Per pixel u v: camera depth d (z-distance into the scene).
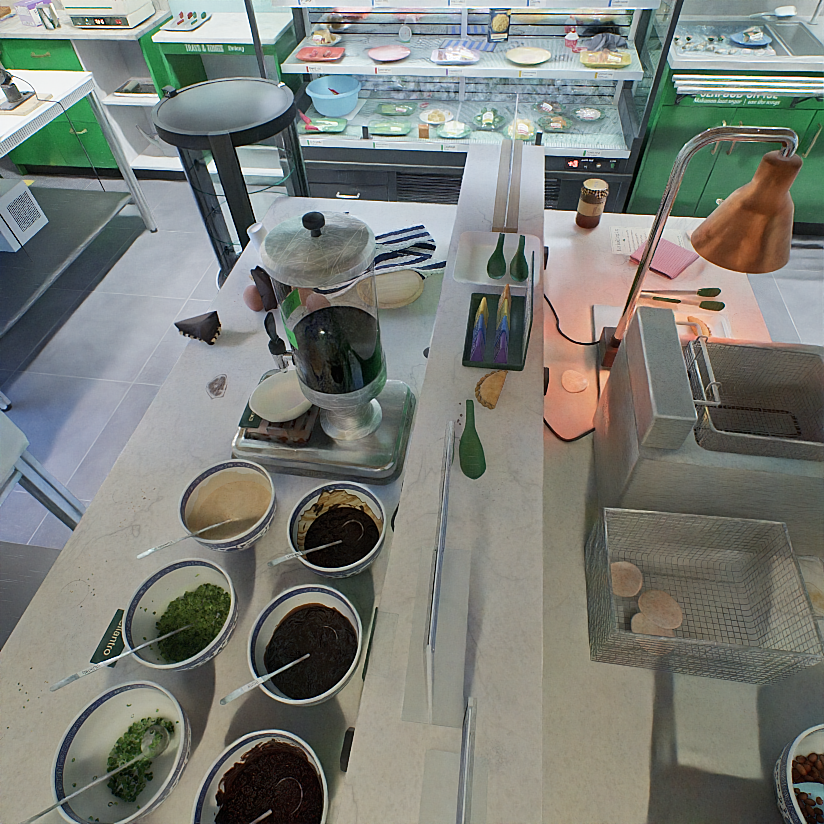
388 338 1.355
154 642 0.822
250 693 0.846
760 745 0.779
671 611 0.884
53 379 2.455
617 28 2.776
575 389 1.219
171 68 3.036
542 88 3.043
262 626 0.834
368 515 1.001
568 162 2.705
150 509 1.063
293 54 2.832
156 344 2.583
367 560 0.889
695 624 0.889
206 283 2.877
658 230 0.991
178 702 0.770
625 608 0.910
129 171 2.927
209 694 0.847
